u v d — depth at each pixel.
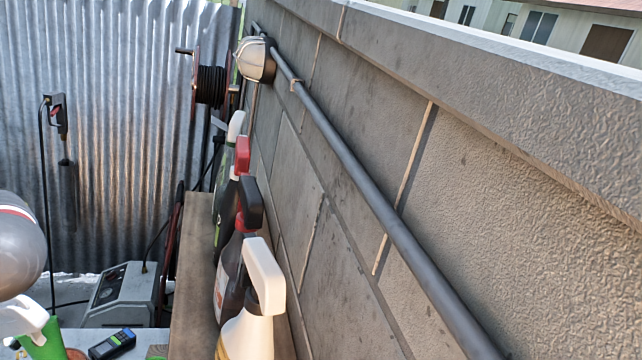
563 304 0.209
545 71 0.198
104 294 2.003
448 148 0.315
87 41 1.952
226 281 0.609
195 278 0.751
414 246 0.317
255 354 0.459
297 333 0.661
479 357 0.232
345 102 0.544
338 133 0.535
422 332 0.326
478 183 0.279
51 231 2.339
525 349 0.229
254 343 0.456
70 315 2.294
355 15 0.458
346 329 0.469
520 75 0.214
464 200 0.291
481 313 0.265
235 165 0.692
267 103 1.161
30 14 1.858
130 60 2.019
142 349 1.160
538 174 0.231
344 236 0.506
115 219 2.397
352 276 0.466
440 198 0.319
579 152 0.177
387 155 0.412
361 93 0.493
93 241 2.426
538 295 0.224
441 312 0.267
